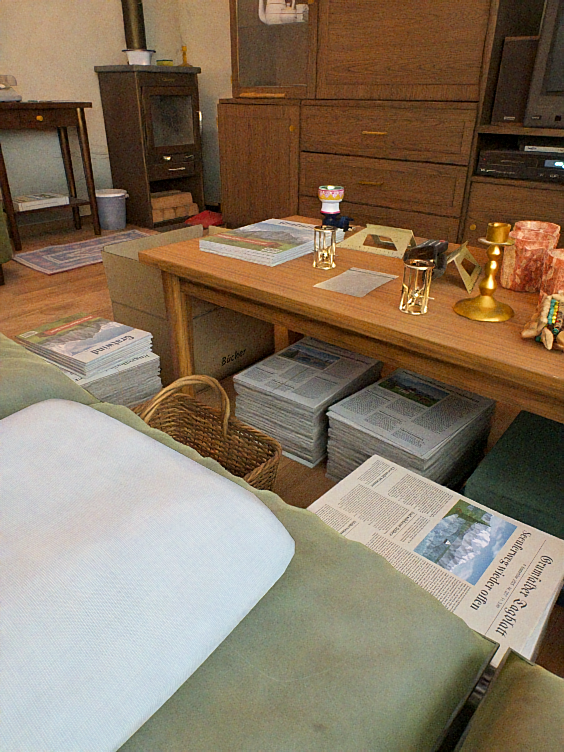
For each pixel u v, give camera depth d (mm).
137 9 3133
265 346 1762
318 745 340
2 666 314
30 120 2789
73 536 401
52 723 302
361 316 860
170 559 391
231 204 3169
